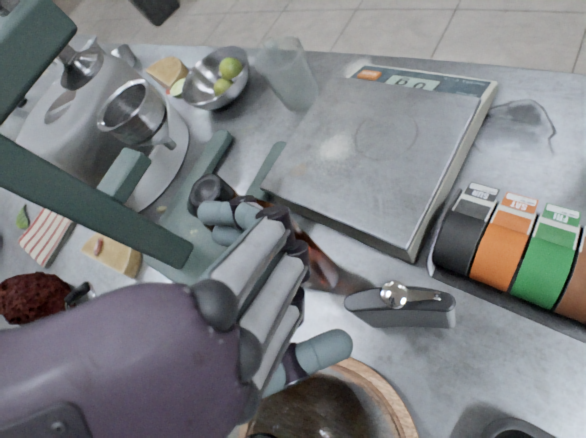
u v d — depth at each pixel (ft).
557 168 1.211
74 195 1.127
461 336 1.103
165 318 0.281
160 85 2.654
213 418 0.310
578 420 0.890
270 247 0.425
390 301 0.896
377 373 1.102
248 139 1.946
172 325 0.281
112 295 0.287
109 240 1.904
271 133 1.892
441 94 1.287
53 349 0.245
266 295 0.419
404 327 1.187
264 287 0.429
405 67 1.721
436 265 1.227
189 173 1.908
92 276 1.968
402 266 1.285
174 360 0.276
